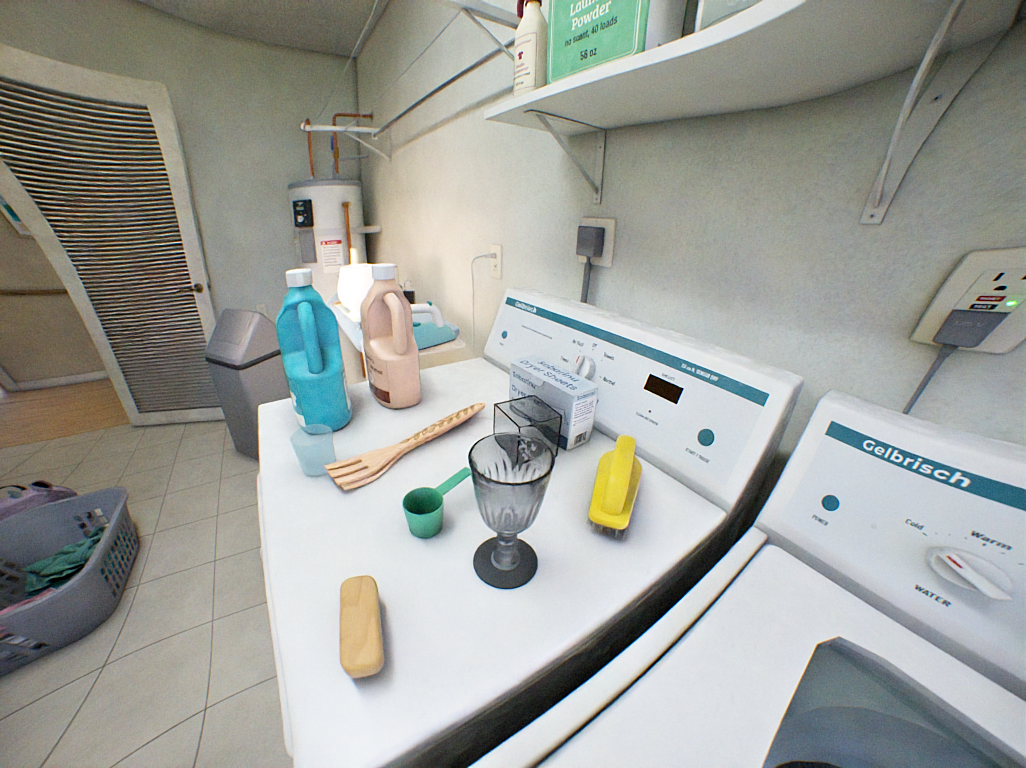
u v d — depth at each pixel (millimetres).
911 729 246
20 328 2478
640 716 234
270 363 1798
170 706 846
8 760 795
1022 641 262
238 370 1638
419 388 715
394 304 626
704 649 279
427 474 528
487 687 268
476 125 1146
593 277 888
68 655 952
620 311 841
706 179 587
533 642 307
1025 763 228
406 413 688
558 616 331
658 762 207
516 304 881
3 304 2398
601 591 356
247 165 2049
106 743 793
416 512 447
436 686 267
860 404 371
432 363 1970
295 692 250
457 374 859
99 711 842
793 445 559
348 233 2096
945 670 259
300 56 1941
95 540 1163
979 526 274
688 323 698
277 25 1669
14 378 2560
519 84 618
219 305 2283
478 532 431
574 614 333
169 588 1160
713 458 484
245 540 1424
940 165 350
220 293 2259
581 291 934
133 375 2101
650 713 235
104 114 1474
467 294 1465
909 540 300
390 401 689
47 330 2555
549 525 443
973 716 238
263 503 453
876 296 415
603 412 647
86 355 2747
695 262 653
